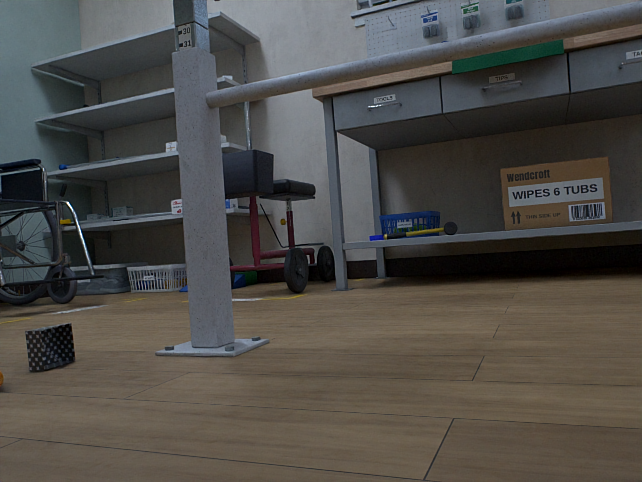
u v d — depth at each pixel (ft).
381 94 7.077
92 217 11.657
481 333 3.409
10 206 8.264
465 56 2.870
